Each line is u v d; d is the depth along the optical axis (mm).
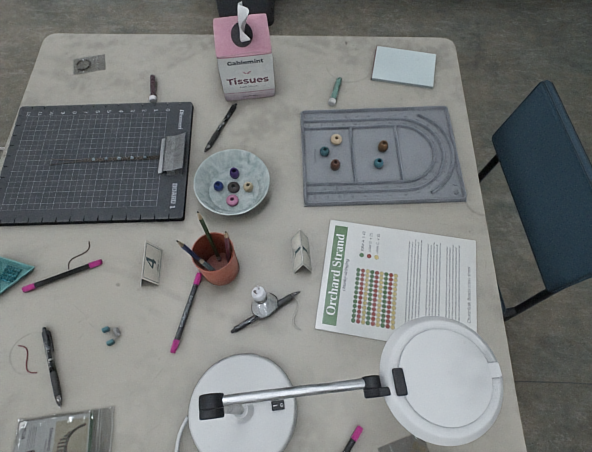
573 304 1506
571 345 1449
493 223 1637
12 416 689
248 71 878
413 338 467
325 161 880
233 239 813
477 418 435
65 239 815
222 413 431
